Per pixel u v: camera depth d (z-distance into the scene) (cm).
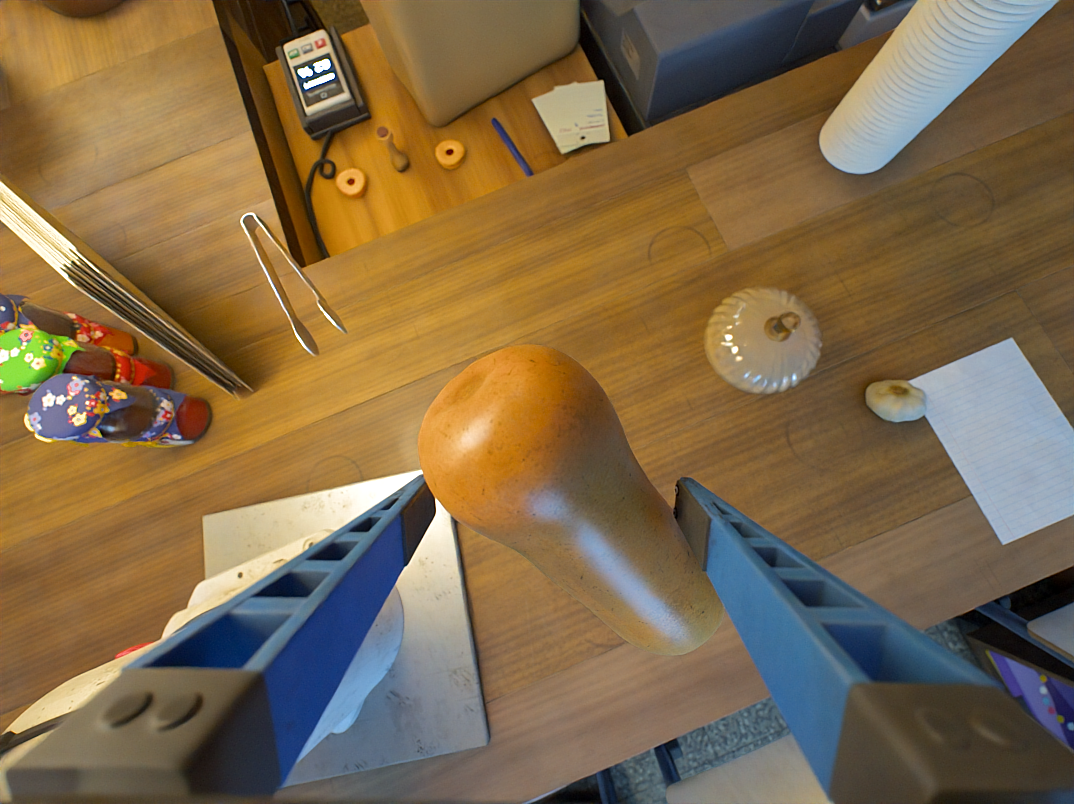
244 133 52.7
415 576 40.8
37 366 34.9
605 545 11.0
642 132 49.5
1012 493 40.1
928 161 46.8
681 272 46.1
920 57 35.3
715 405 43.2
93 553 44.1
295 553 40.9
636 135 49.5
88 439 35.5
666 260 46.4
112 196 52.1
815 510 40.8
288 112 63.2
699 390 43.6
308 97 58.8
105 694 5.1
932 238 45.2
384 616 37.8
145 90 54.8
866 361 43.2
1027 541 39.3
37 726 18.3
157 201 51.6
